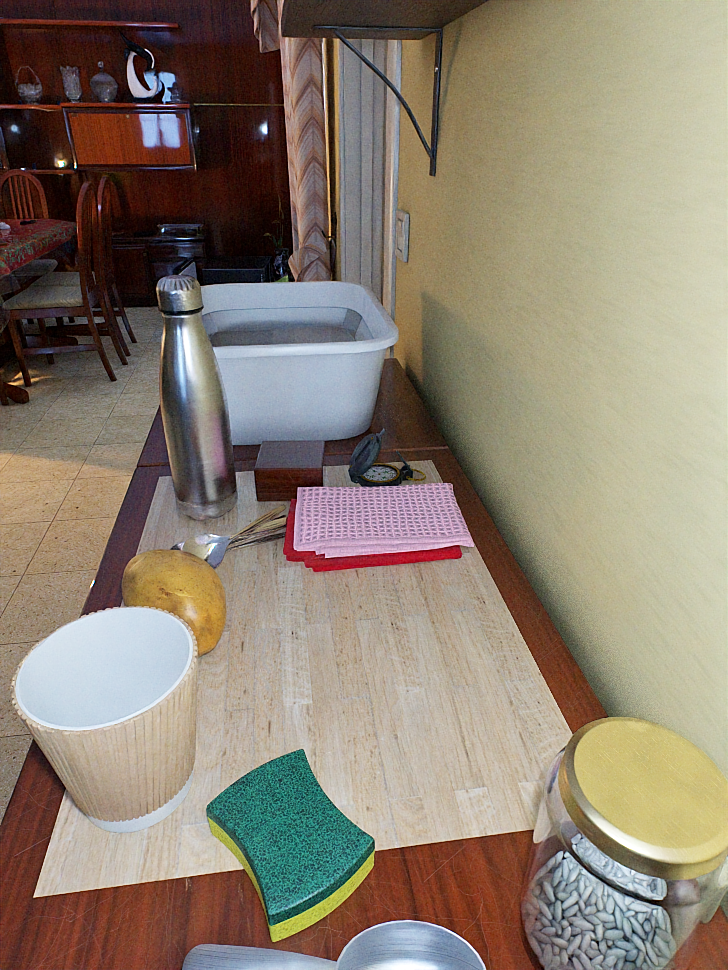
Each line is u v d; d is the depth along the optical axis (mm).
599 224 480
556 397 574
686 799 278
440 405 993
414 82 1024
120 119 4647
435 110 897
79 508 2441
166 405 652
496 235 699
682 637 410
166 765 380
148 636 425
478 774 437
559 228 546
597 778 287
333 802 418
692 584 396
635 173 429
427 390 1074
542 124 566
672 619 420
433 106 906
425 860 386
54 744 340
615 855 266
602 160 470
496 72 668
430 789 426
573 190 517
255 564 648
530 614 583
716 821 269
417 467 836
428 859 387
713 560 375
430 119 942
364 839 368
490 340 741
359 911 361
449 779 433
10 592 1996
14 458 2812
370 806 416
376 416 989
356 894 369
